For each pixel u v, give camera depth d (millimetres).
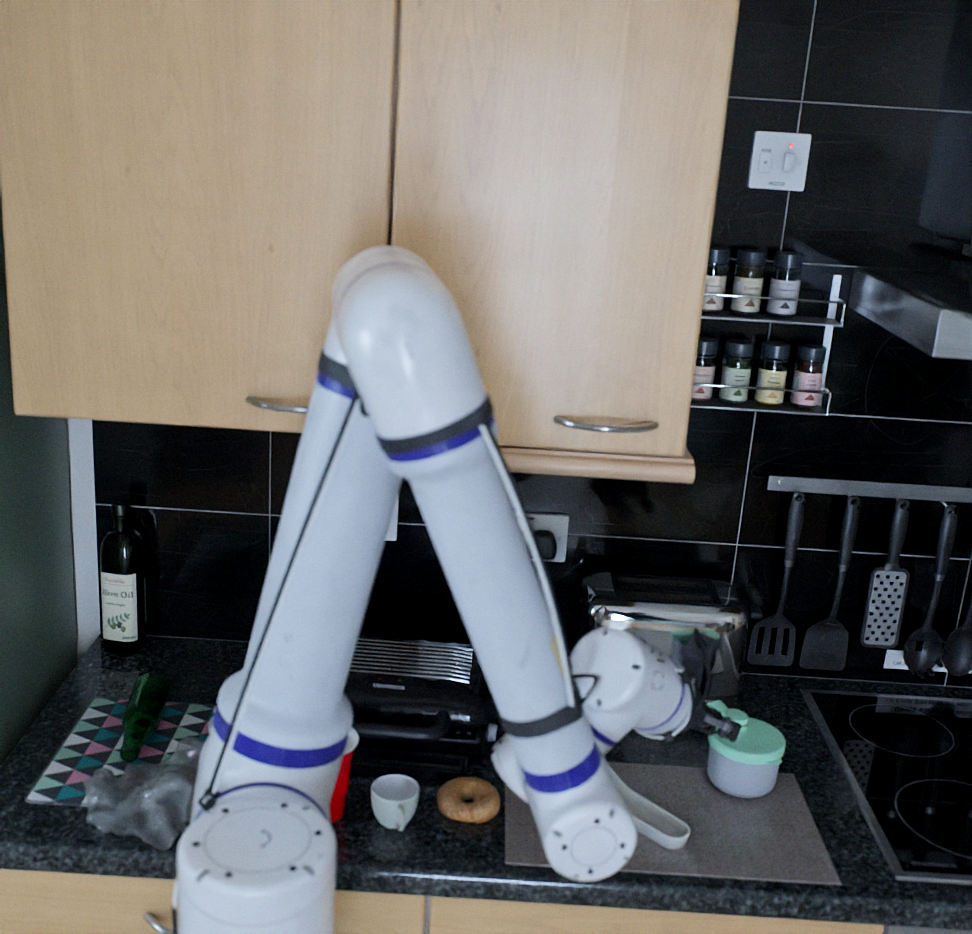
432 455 1062
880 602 1941
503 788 1655
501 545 1117
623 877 1480
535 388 1566
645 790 1668
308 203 1497
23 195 1501
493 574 1121
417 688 1696
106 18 1434
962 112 1748
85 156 1485
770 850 1550
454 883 1470
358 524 1218
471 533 1104
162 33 1438
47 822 1517
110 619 1945
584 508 1951
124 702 1815
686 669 1510
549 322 1538
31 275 1532
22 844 1472
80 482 1965
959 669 1996
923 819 1638
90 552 2003
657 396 1566
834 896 1471
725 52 1432
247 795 1239
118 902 1513
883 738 1847
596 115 1457
